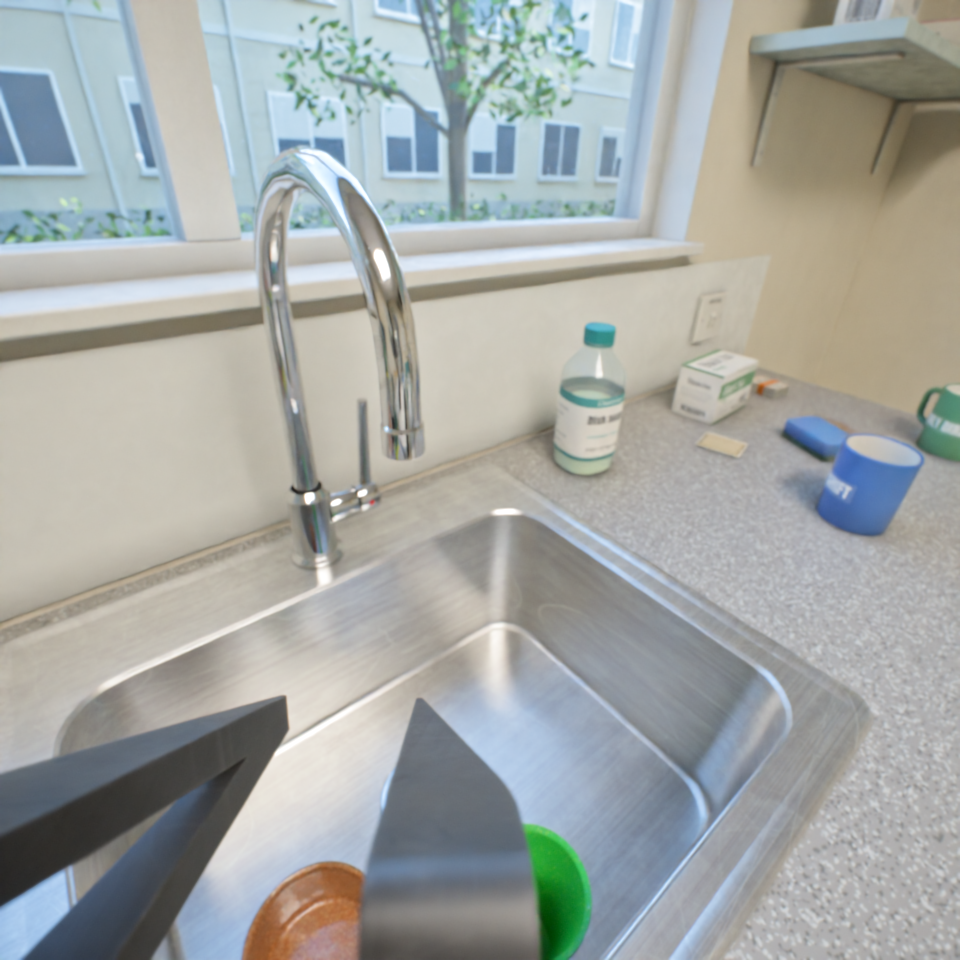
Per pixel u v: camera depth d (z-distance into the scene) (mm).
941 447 776
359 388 582
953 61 742
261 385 511
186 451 492
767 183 933
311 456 479
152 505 493
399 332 267
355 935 401
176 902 95
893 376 1385
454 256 623
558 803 502
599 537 580
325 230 586
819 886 304
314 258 557
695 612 488
